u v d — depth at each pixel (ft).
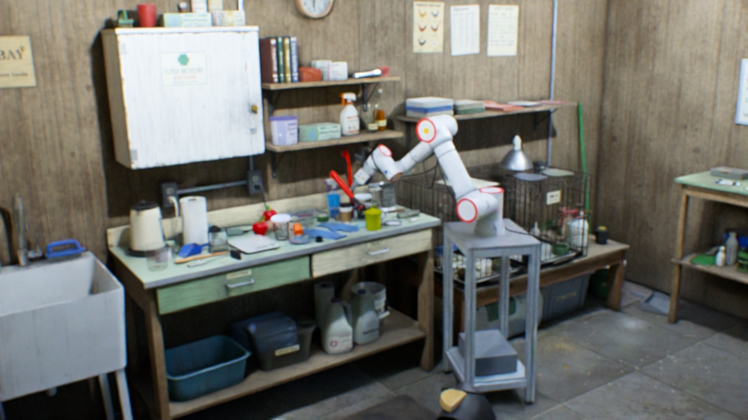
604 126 16.500
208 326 11.890
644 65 15.363
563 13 15.170
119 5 10.081
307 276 10.578
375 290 13.112
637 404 11.296
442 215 14.367
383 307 12.804
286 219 10.687
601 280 15.566
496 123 14.704
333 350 11.587
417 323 12.765
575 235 13.546
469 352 10.909
